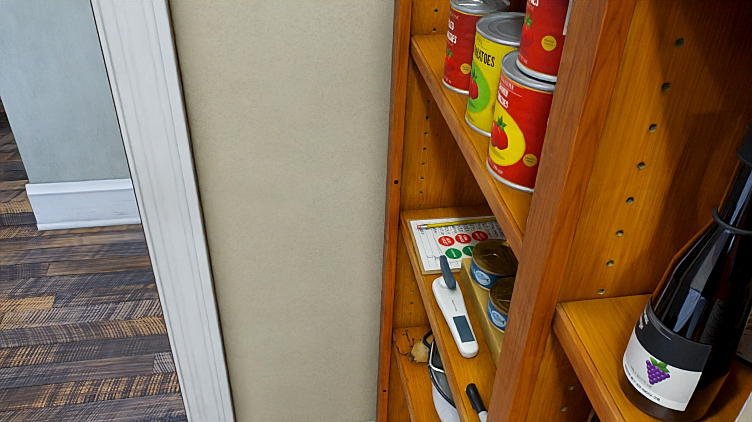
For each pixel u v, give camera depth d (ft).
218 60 3.350
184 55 3.306
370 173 3.915
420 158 3.836
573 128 1.414
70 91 7.388
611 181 1.554
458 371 3.006
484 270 3.198
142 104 3.367
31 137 7.633
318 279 4.345
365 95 3.605
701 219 1.680
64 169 7.944
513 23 2.454
